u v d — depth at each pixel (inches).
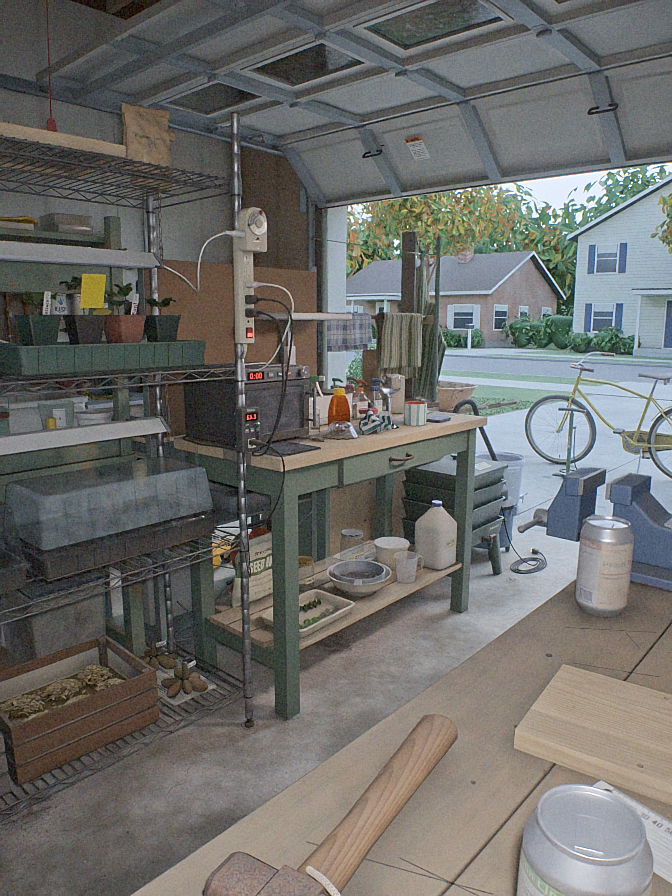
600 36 101.74
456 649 101.56
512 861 17.66
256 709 85.28
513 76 120.56
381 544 110.13
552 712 23.51
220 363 89.94
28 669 71.93
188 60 111.11
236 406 73.91
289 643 81.37
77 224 77.54
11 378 59.86
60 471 77.83
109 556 67.56
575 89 118.88
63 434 66.18
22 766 61.00
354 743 22.95
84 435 67.55
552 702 24.15
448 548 109.47
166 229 184.76
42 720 61.97
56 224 76.06
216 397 81.94
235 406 79.71
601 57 110.31
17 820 64.57
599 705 23.91
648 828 17.18
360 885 16.90
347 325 117.18
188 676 78.56
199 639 93.82
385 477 121.35
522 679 27.16
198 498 89.36
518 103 126.66
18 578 60.50
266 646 84.40
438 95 131.91
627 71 109.92
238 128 68.20
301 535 120.58
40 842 61.81
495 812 19.56
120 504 85.42
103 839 62.54
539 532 159.02
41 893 55.90
